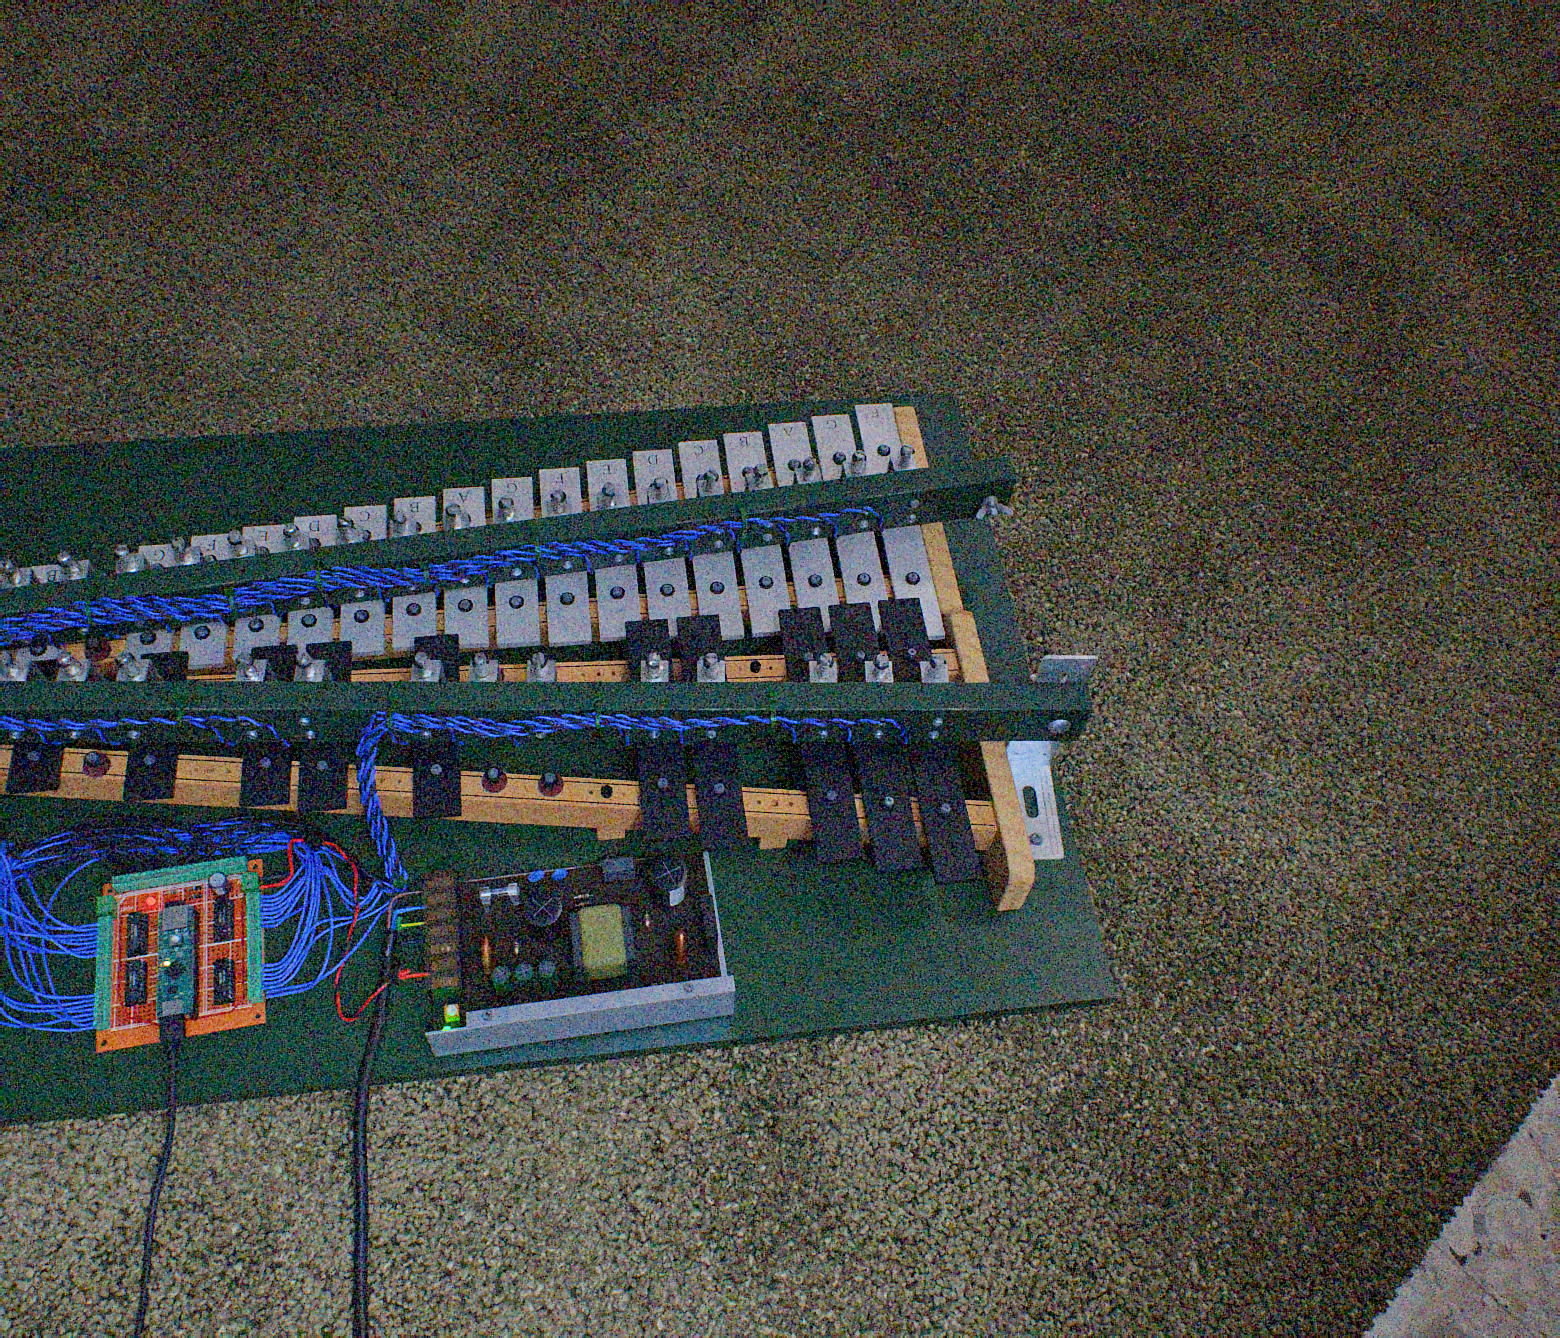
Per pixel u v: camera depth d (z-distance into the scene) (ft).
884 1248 2.355
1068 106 4.028
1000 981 2.554
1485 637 3.092
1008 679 2.906
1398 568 3.184
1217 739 2.922
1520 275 3.739
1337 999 2.633
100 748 2.709
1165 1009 2.601
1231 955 2.669
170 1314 2.244
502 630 2.770
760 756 2.777
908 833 2.521
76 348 3.332
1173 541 3.197
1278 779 2.881
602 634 2.778
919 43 4.162
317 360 3.358
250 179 3.687
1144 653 3.031
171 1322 2.231
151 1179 2.344
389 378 3.329
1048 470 3.282
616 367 3.393
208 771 2.542
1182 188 3.865
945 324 3.537
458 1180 2.371
